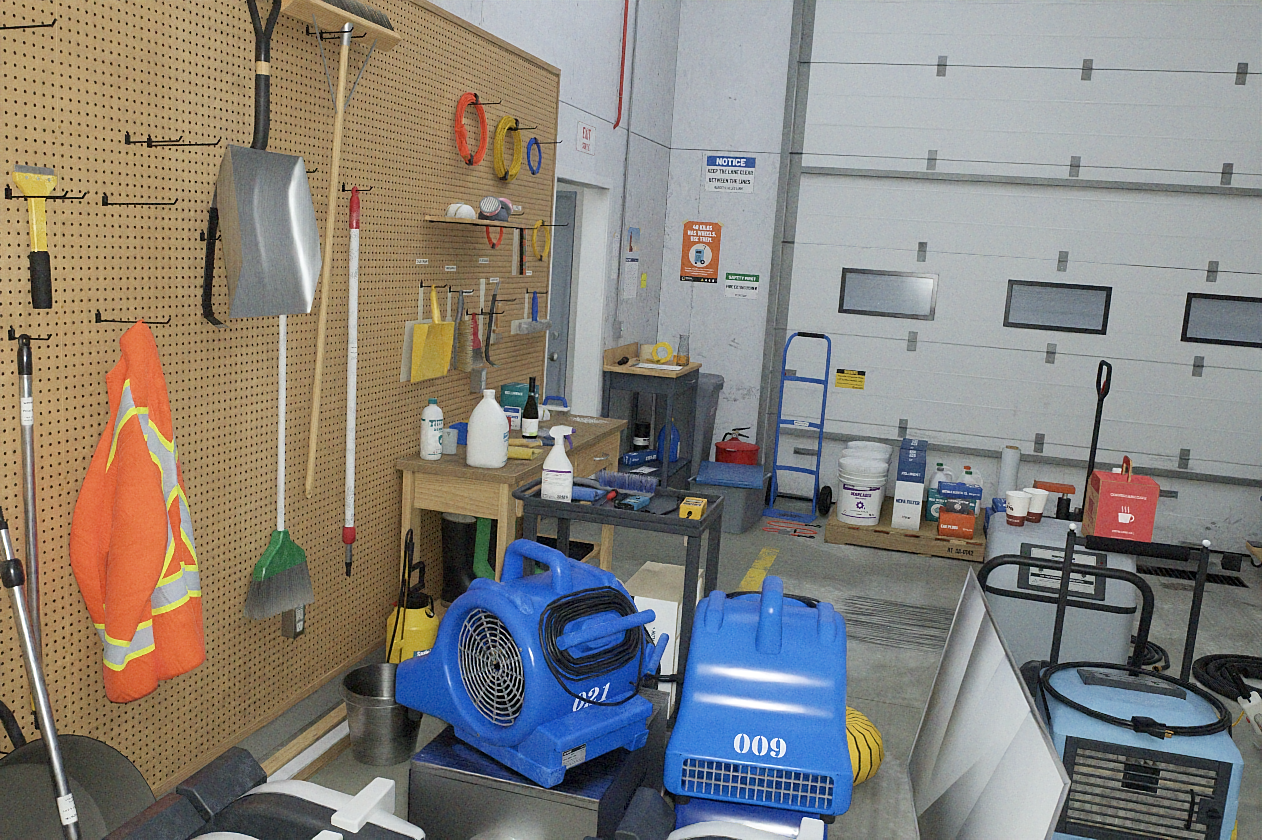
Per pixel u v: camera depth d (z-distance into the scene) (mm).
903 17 7037
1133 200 6805
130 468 2479
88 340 2535
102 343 2579
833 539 6563
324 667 3752
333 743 3577
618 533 6471
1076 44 6772
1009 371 7157
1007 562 3373
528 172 5066
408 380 4128
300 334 3388
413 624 3847
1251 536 6881
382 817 2349
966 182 7069
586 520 3563
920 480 6473
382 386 3936
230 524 3145
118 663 2512
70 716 2608
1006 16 6863
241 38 2950
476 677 2599
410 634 3840
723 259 7647
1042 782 2248
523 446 4522
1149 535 3404
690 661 2620
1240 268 6687
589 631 2409
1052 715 2932
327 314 3527
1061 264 6972
